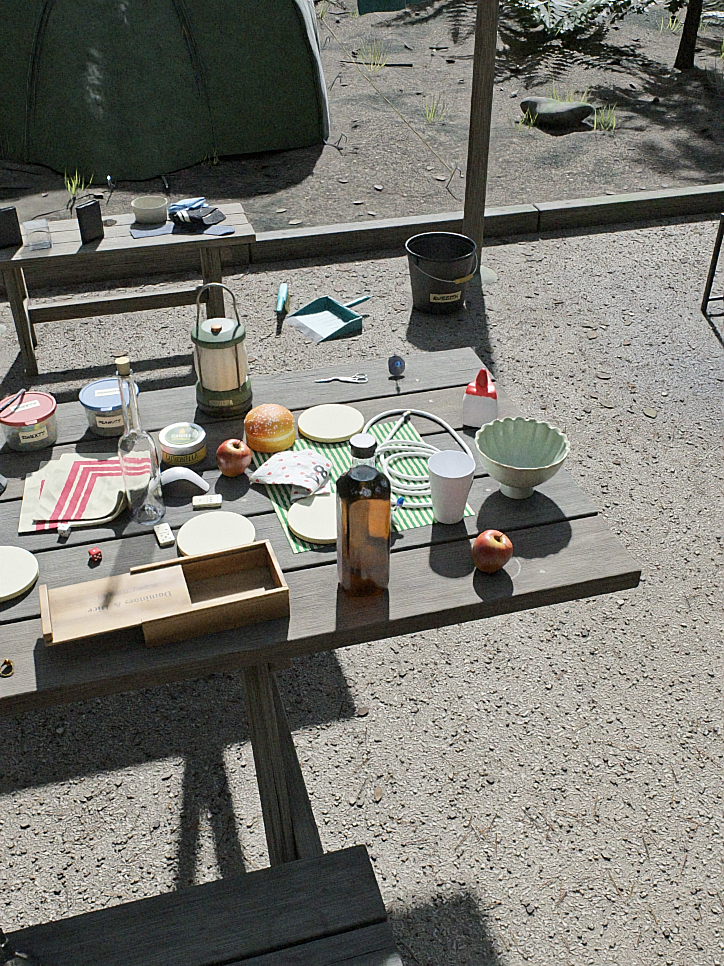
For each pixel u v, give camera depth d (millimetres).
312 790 2056
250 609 1382
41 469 1716
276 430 1725
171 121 5123
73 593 1386
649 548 2699
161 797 2043
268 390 1938
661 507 2851
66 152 5078
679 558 2664
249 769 2100
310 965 1308
